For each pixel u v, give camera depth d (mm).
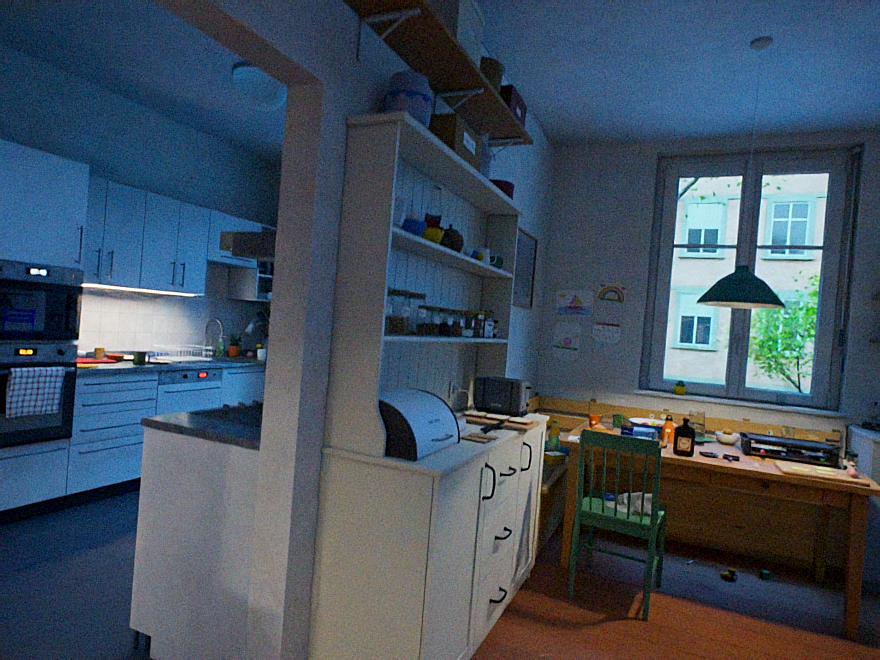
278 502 1816
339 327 1904
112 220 3868
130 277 4024
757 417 3965
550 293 4595
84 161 4008
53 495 3381
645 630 2597
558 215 4583
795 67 3007
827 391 3885
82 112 3969
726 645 2522
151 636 2110
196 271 4554
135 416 3848
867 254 3727
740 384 4104
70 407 3413
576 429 3578
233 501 1961
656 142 4287
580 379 4478
